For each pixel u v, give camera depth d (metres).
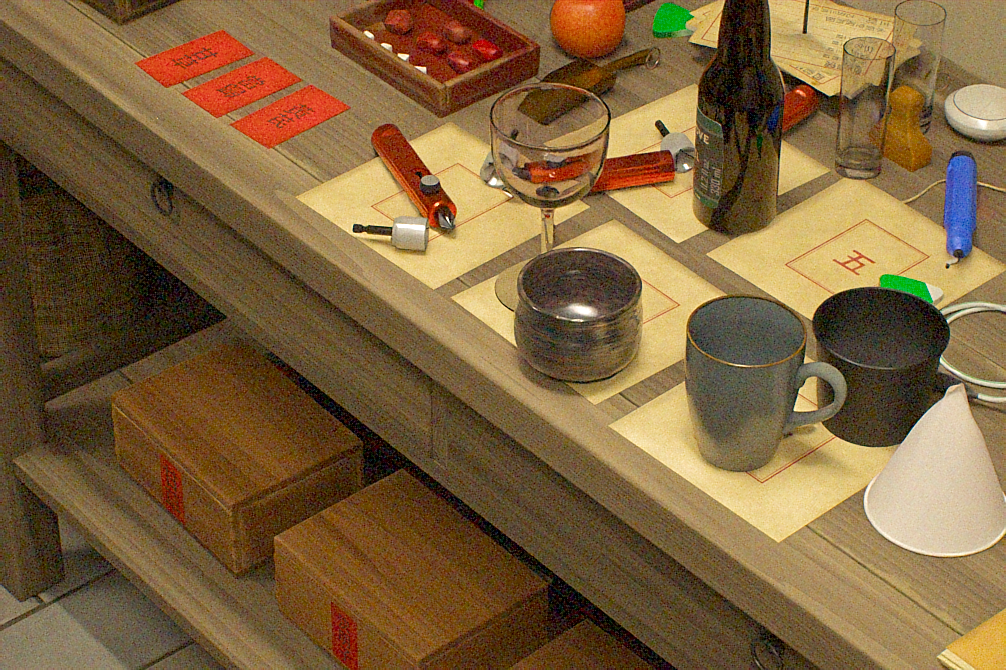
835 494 1.858
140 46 2.314
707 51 2.320
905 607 1.769
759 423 1.834
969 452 1.792
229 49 2.311
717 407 1.829
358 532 2.601
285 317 2.222
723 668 1.922
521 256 2.077
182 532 2.748
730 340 1.882
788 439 1.905
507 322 2.009
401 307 2.023
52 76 2.317
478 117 2.232
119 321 3.284
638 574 1.960
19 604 2.951
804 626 1.777
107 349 3.111
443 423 2.095
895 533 1.818
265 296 2.234
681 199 2.140
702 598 1.908
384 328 2.049
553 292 1.983
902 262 2.076
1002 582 1.790
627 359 1.934
